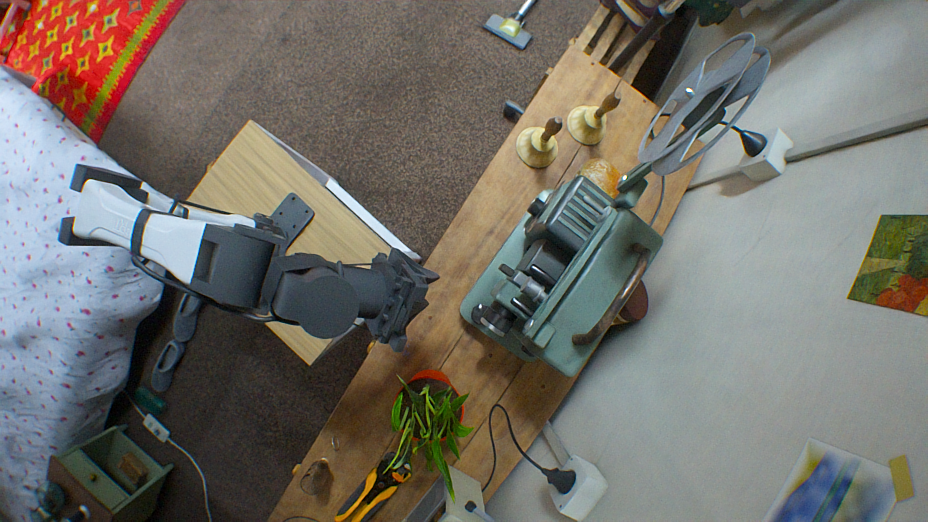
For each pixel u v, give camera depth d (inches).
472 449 29.09
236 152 29.34
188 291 13.38
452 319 28.81
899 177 10.67
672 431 17.27
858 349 10.03
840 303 11.73
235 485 56.15
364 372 28.60
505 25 55.45
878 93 13.02
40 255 38.11
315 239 29.82
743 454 12.58
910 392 7.33
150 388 55.14
